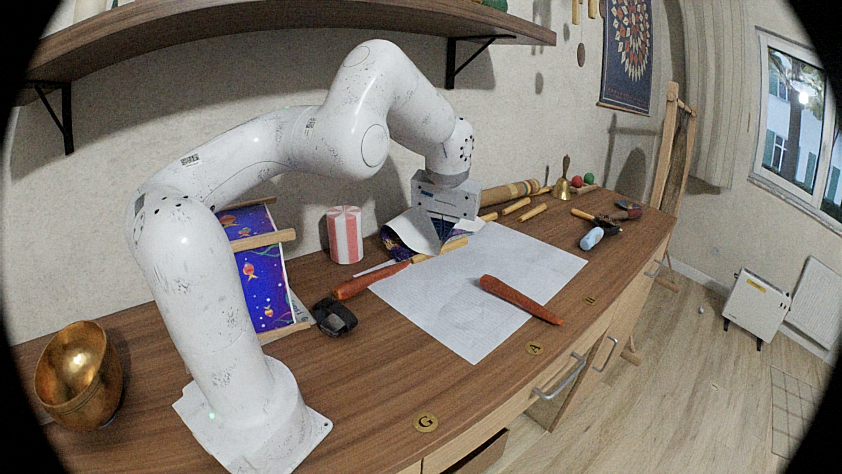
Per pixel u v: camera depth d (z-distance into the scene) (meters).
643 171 2.066
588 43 1.067
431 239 0.728
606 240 0.797
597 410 1.128
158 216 0.168
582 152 1.299
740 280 1.342
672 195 1.399
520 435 0.966
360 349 0.453
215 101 0.459
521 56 0.867
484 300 0.569
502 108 0.899
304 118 0.317
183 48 0.374
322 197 0.671
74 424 0.136
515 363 0.434
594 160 1.405
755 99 1.187
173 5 0.204
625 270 0.660
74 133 0.273
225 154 0.301
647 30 1.441
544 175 1.161
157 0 0.185
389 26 0.548
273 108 0.535
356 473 0.276
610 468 0.850
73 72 0.191
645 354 1.391
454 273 0.645
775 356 1.038
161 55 0.351
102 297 0.397
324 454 0.293
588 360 0.805
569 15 0.936
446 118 0.424
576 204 1.035
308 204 0.657
